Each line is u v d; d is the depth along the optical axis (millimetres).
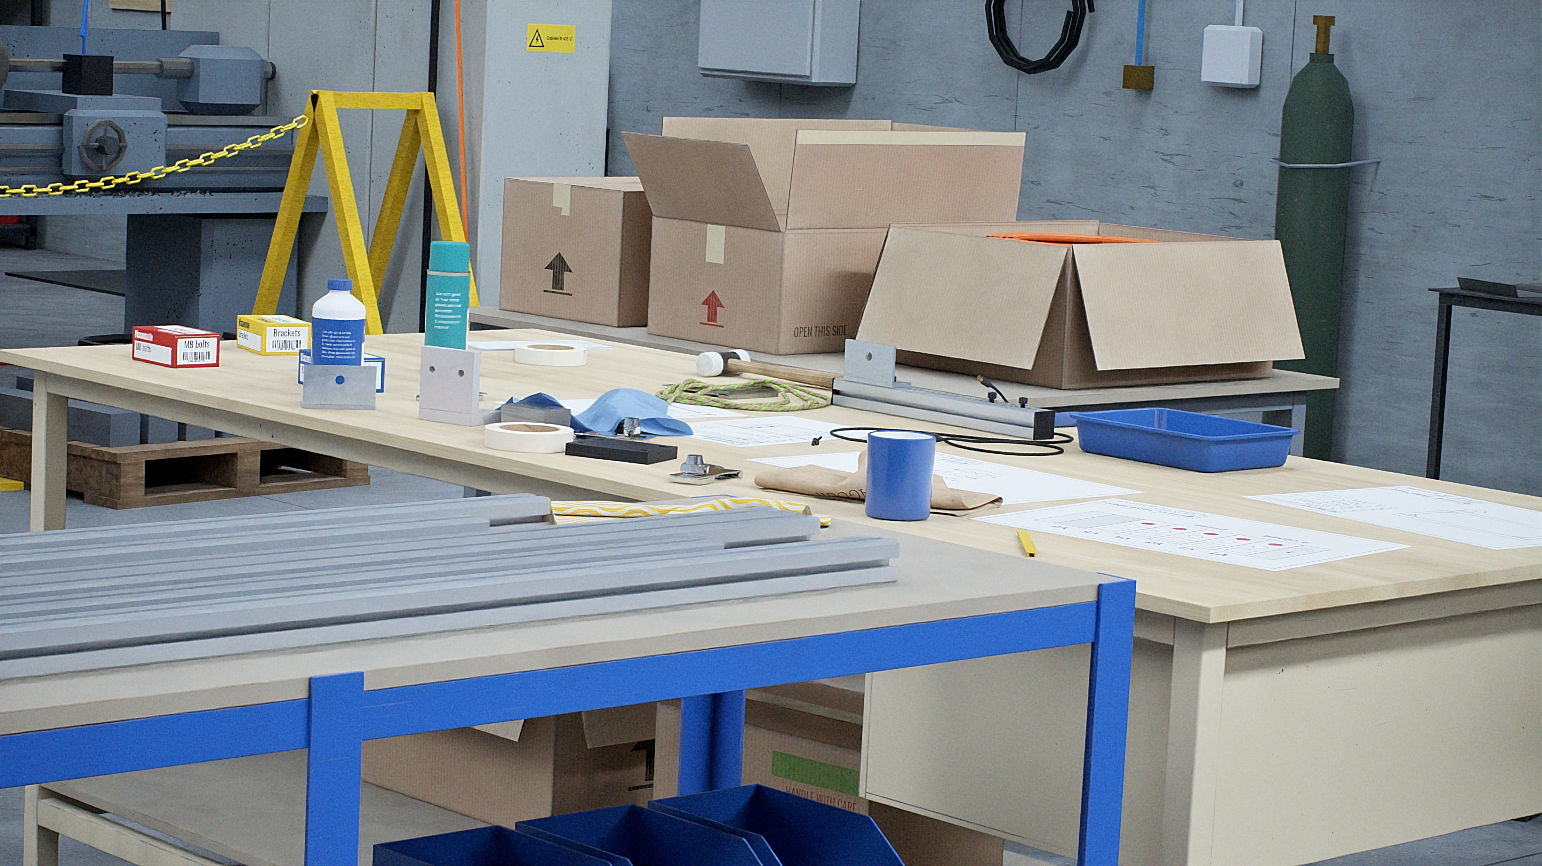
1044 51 12158
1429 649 3967
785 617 3100
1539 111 10663
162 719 2651
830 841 3519
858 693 5038
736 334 6320
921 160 6409
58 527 5319
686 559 3141
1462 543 4073
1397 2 11035
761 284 6264
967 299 6017
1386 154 11098
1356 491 4468
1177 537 4007
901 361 6197
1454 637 3998
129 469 9215
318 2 11820
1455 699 4015
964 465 4530
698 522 3359
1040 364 5952
